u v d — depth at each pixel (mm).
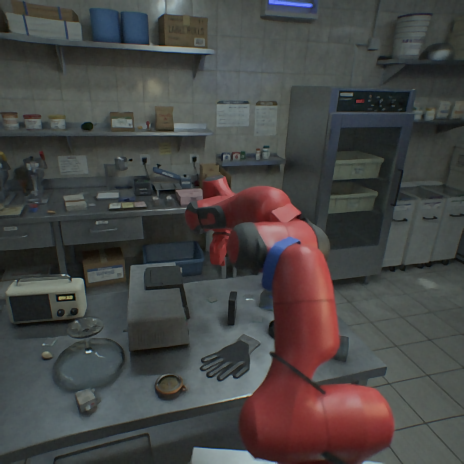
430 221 3671
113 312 1506
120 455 1654
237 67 3141
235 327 1438
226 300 1609
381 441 595
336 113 2753
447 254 3933
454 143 4096
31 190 2780
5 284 2830
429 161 4093
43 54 2724
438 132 3940
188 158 3310
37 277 1377
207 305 1569
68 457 1644
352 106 2812
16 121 2677
